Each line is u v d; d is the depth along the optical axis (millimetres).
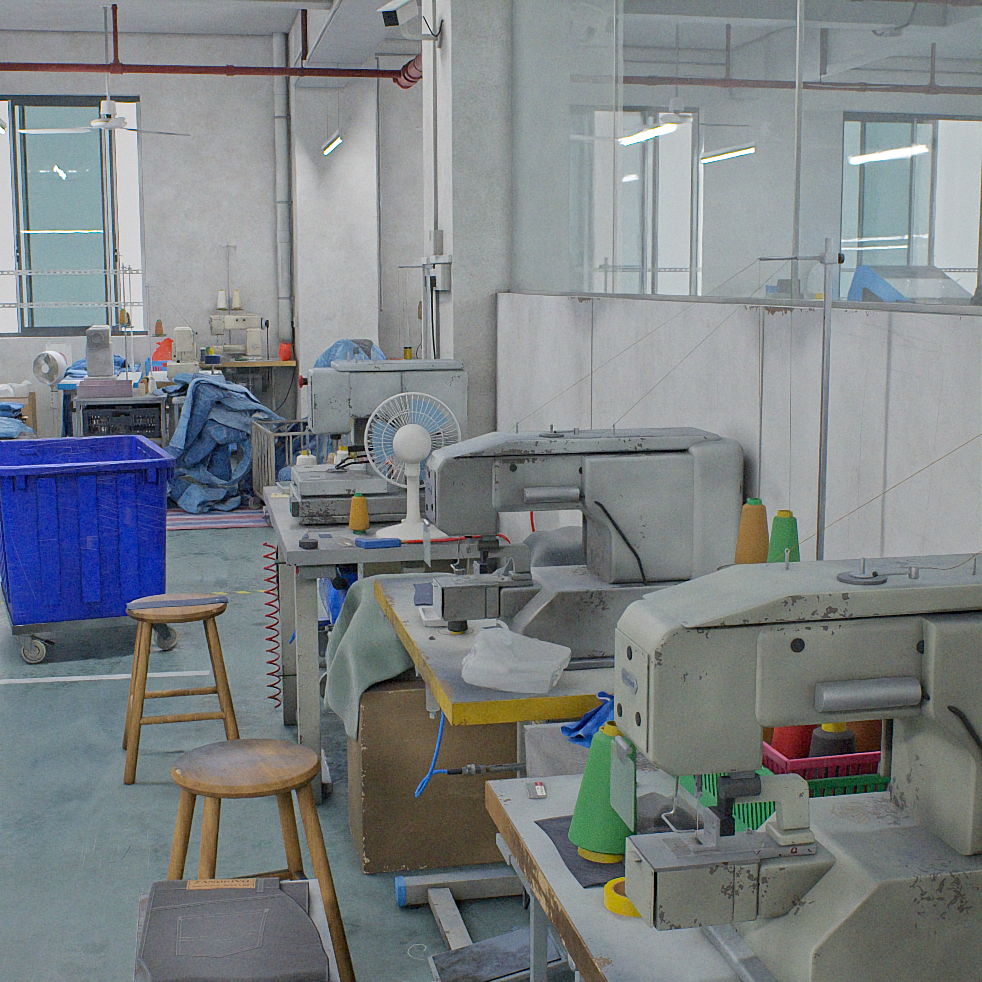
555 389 4149
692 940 1549
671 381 3145
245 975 2058
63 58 11643
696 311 2974
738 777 1382
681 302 3063
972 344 1924
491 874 3412
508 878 3402
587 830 1739
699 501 2661
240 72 10010
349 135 11569
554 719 2711
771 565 1455
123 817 3948
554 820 1893
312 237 11626
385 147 12280
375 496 4209
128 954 3139
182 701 5040
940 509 2023
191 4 8367
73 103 11845
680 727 1338
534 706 2454
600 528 2703
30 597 5470
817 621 1351
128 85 11778
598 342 3696
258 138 12053
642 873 1401
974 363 1921
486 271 4893
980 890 1371
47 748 4531
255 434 9065
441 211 5038
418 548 3853
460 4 4745
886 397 2171
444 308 5044
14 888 3481
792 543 2091
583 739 2345
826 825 1484
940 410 2014
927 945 1368
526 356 4492
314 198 11584
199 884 2362
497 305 4887
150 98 11828
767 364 2617
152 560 5621
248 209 12121
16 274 11823
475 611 2656
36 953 3141
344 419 4239
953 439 1982
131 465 5493
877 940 1356
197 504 9089
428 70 5206
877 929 1354
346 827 3877
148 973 2054
